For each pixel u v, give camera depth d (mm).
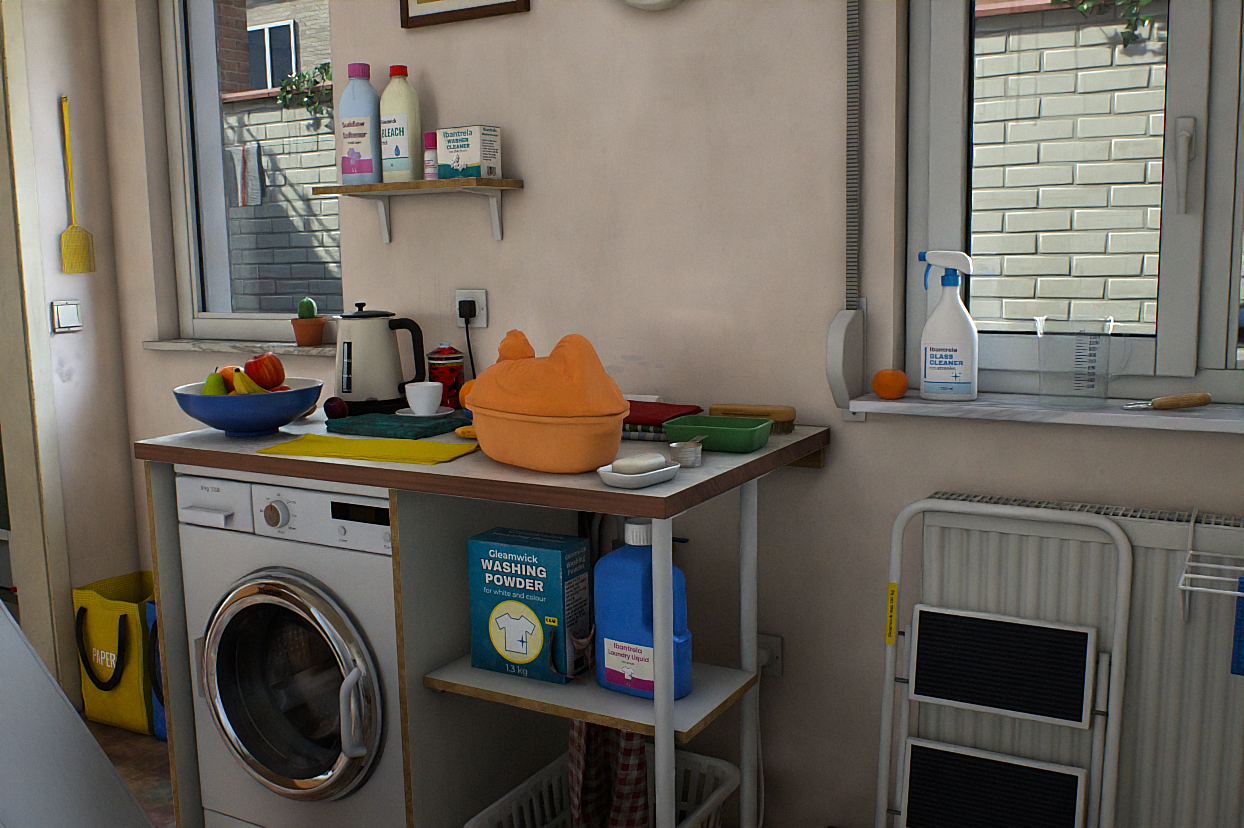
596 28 2370
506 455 1876
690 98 2288
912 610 2202
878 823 2067
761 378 2294
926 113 2131
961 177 2094
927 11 2104
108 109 3157
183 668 2331
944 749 2008
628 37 2337
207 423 2213
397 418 2312
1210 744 1858
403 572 1951
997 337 2100
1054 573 1947
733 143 2255
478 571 2013
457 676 2005
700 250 2322
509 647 2003
